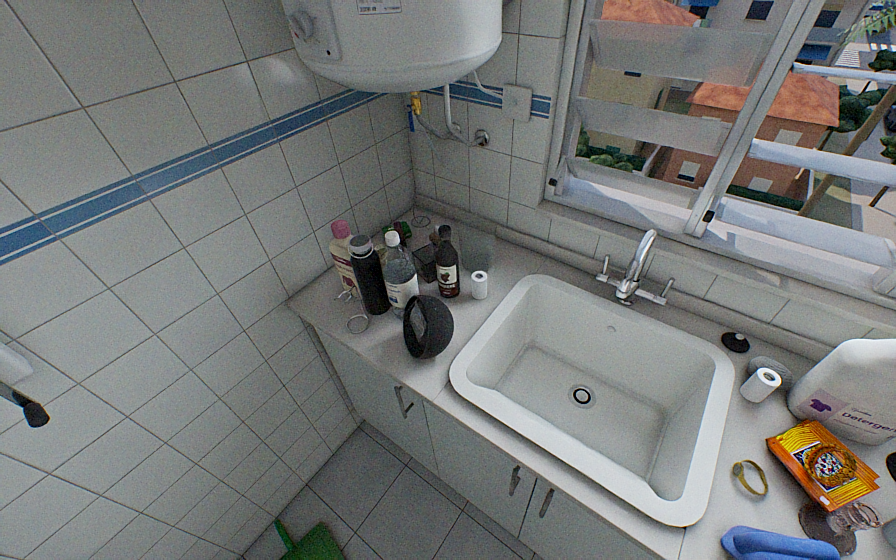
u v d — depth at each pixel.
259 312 1.051
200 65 0.721
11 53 0.534
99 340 0.760
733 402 0.833
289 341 1.187
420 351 0.889
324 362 1.368
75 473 0.819
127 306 0.777
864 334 0.815
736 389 0.855
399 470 1.604
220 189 0.839
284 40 0.828
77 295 0.702
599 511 0.693
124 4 0.607
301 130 0.943
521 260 1.198
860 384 0.678
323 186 1.064
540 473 0.743
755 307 0.921
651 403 1.117
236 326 1.008
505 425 0.815
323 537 1.437
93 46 0.597
